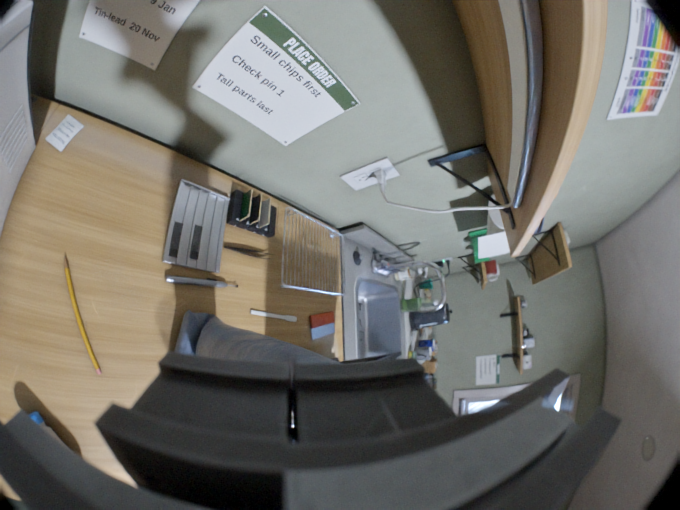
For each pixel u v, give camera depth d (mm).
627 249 548
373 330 1133
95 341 185
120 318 226
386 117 324
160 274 294
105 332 202
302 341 524
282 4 143
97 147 207
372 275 906
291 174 477
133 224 265
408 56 211
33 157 108
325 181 509
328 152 412
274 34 179
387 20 164
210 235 374
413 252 1092
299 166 451
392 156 421
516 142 156
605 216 551
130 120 249
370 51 210
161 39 141
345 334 676
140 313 254
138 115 246
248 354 148
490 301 1470
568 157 98
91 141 196
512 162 192
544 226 732
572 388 840
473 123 309
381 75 246
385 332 1096
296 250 570
